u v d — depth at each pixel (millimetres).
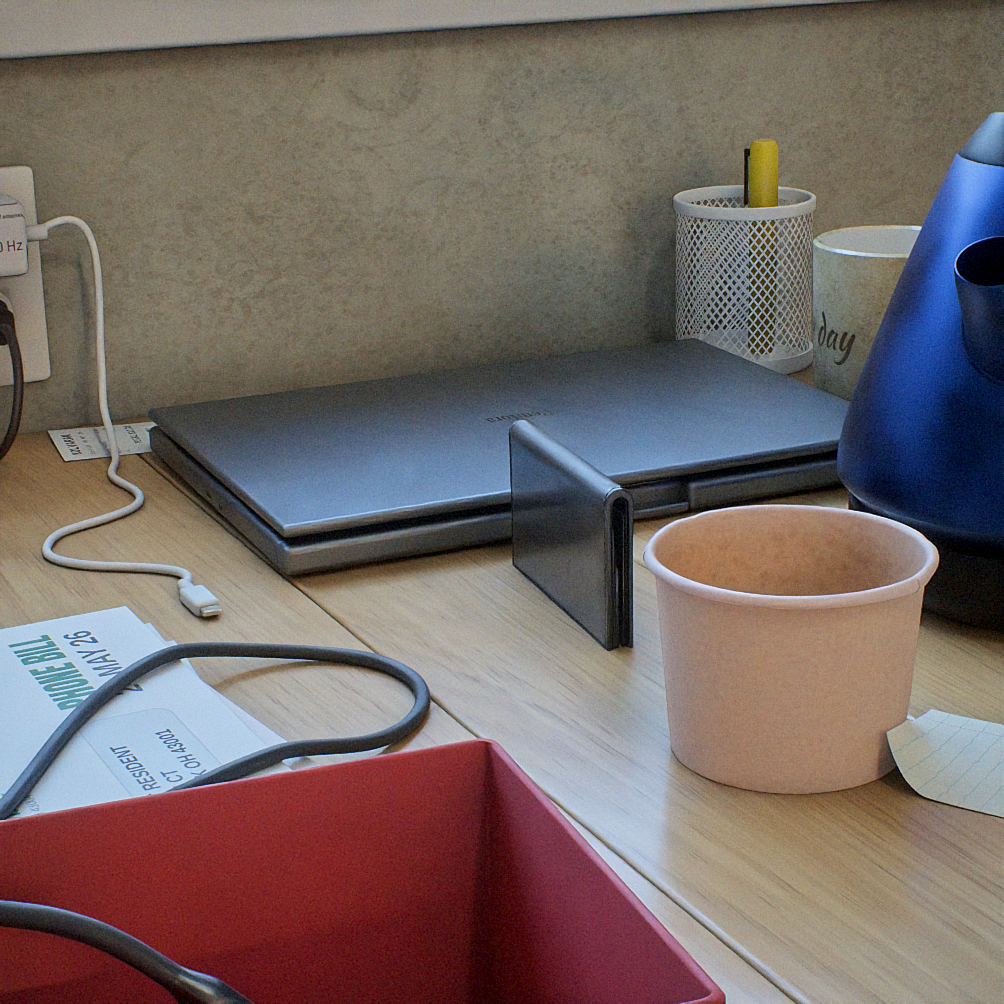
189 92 1132
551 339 1271
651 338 1302
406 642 834
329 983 550
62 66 1099
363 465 978
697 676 698
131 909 524
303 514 910
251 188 1162
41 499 1024
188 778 690
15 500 1023
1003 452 787
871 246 1132
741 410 1054
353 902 545
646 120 1260
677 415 1048
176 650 785
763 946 603
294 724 760
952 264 810
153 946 529
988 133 815
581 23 1224
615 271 1278
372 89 1178
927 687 779
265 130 1157
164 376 1168
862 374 863
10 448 1110
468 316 1242
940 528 806
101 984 527
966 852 655
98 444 1112
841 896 630
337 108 1172
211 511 1001
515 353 1262
